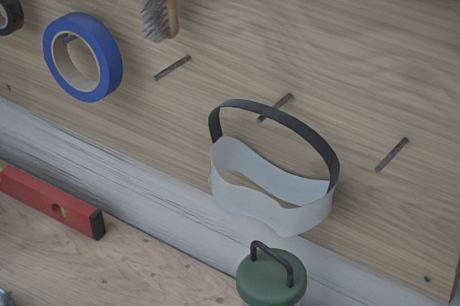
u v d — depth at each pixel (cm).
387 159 82.2
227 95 97.9
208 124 95.5
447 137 82.3
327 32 83.5
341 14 81.1
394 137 86.4
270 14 86.6
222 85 97.4
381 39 80.1
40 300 121.8
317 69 87.2
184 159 110.5
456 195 86.0
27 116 132.7
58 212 133.5
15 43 118.2
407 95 82.2
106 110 114.5
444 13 74.3
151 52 101.6
